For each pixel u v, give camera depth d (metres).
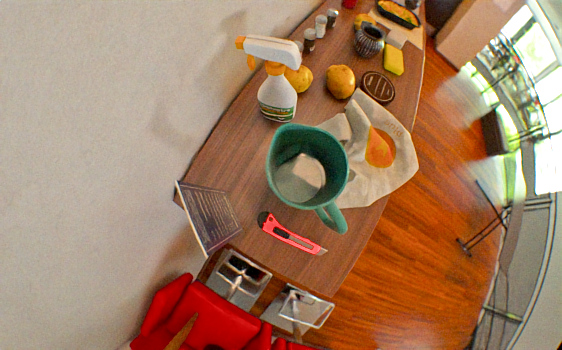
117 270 0.282
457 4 0.762
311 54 0.466
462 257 1.108
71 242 0.143
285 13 0.395
